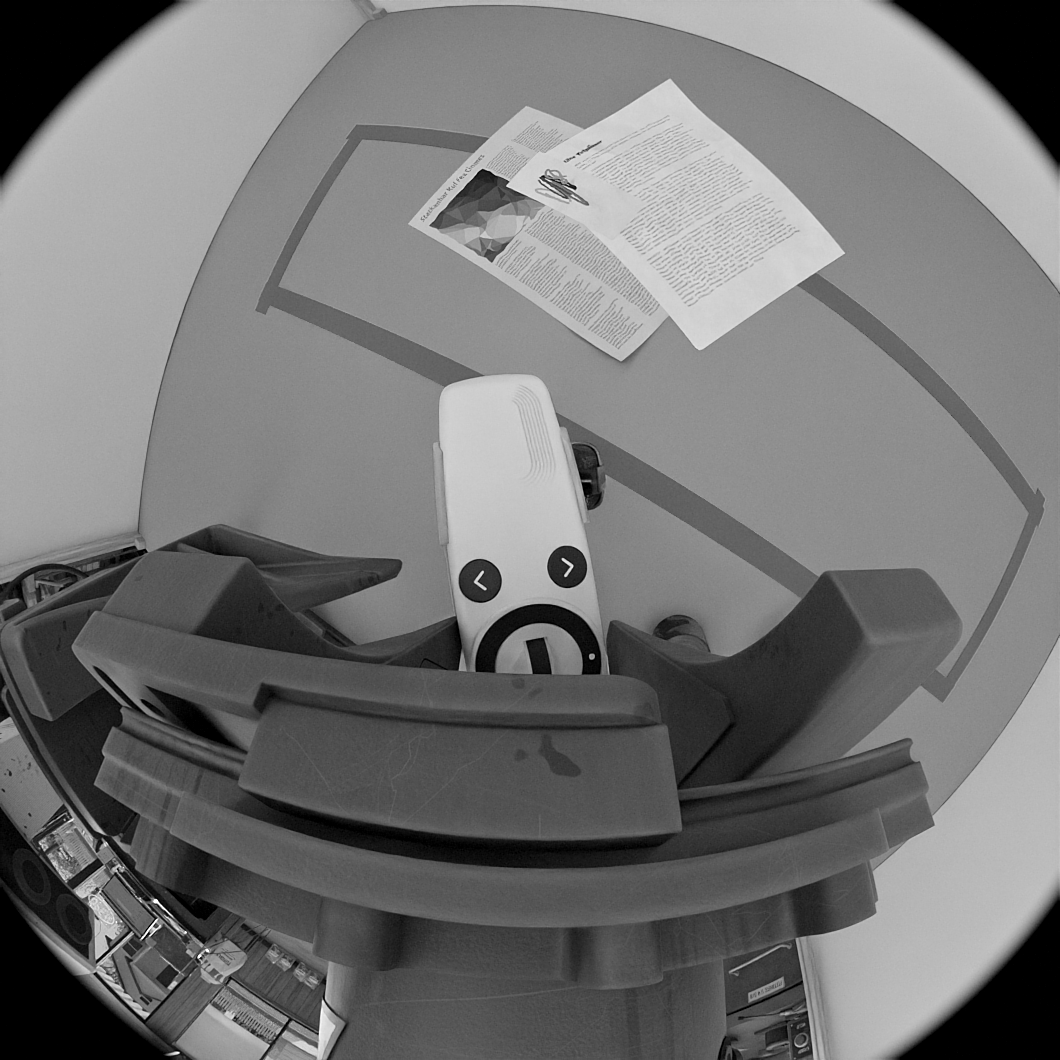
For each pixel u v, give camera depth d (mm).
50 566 184
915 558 330
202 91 225
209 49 171
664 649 94
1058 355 213
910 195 244
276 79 304
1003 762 281
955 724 337
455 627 136
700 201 316
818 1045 174
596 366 374
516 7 277
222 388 476
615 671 132
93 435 414
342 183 386
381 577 128
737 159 294
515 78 315
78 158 142
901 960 207
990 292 239
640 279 348
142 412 498
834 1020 202
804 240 300
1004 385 260
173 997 1482
